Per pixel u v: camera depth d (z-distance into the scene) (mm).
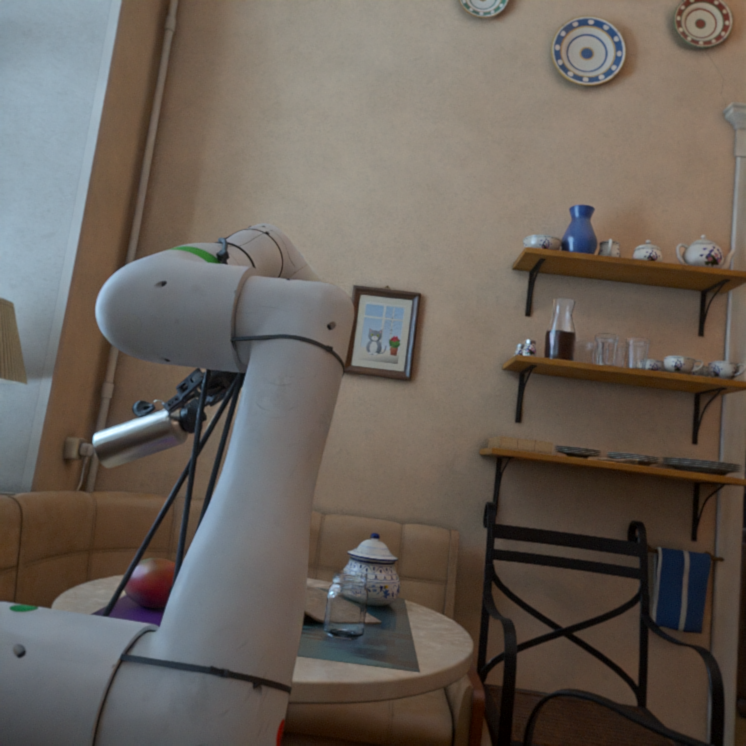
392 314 2327
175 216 2388
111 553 1970
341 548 2117
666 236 2369
